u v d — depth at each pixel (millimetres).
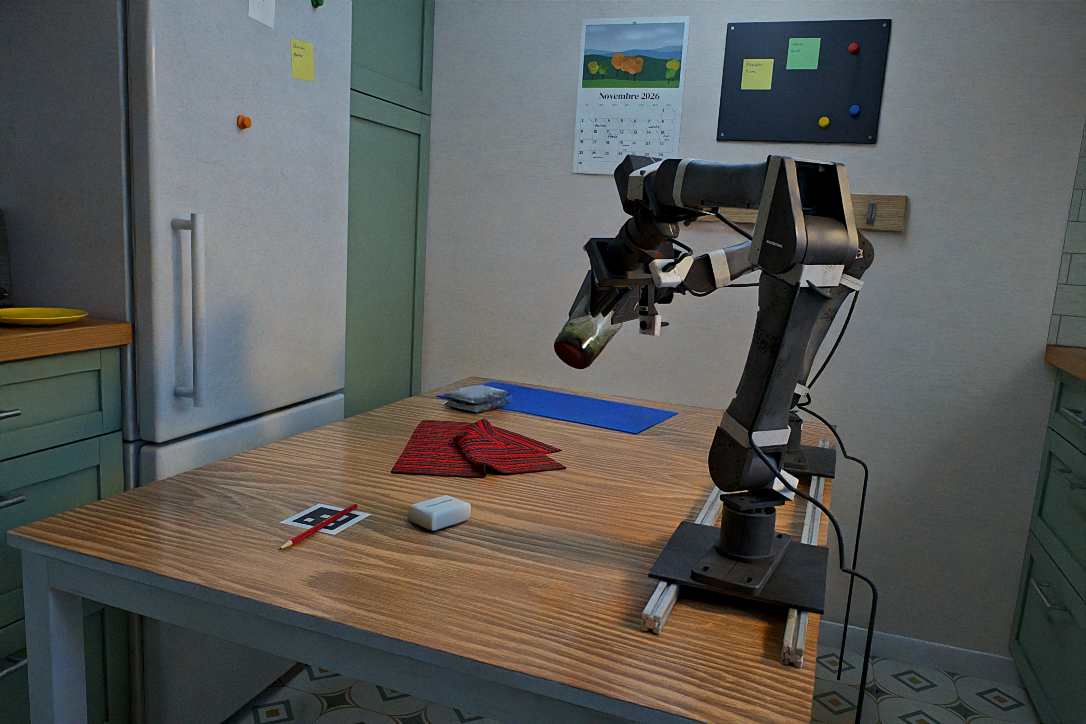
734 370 2226
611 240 1169
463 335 2487
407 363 2450
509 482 1262
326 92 1761
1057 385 1937
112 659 1475
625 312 1272
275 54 1589
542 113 2302
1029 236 1944
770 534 916
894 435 2112
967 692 2047
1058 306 1940
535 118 2311
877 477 2141
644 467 1390
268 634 841
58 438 1314
